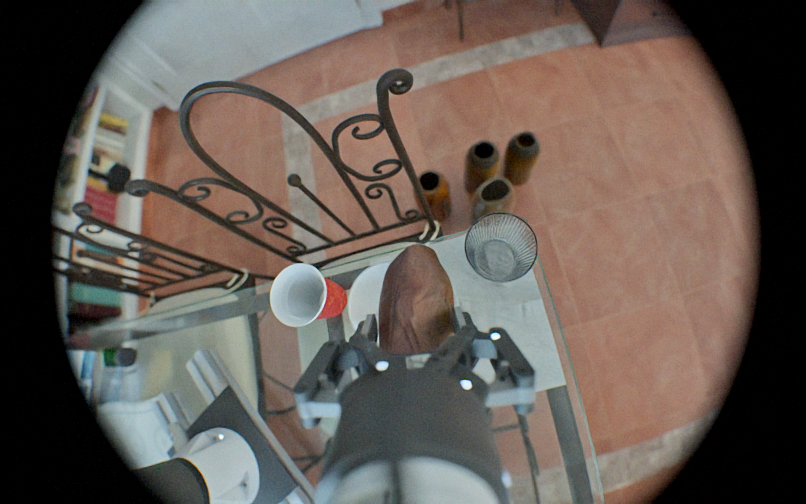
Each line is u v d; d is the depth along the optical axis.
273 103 0.346
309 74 1.609
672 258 1.059
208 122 1.685
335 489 0.100
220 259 1.441
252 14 1.378
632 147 1.185
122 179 1.474
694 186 1.097
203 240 1.489
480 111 1.355
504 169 1.174
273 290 0.399
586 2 1.306
